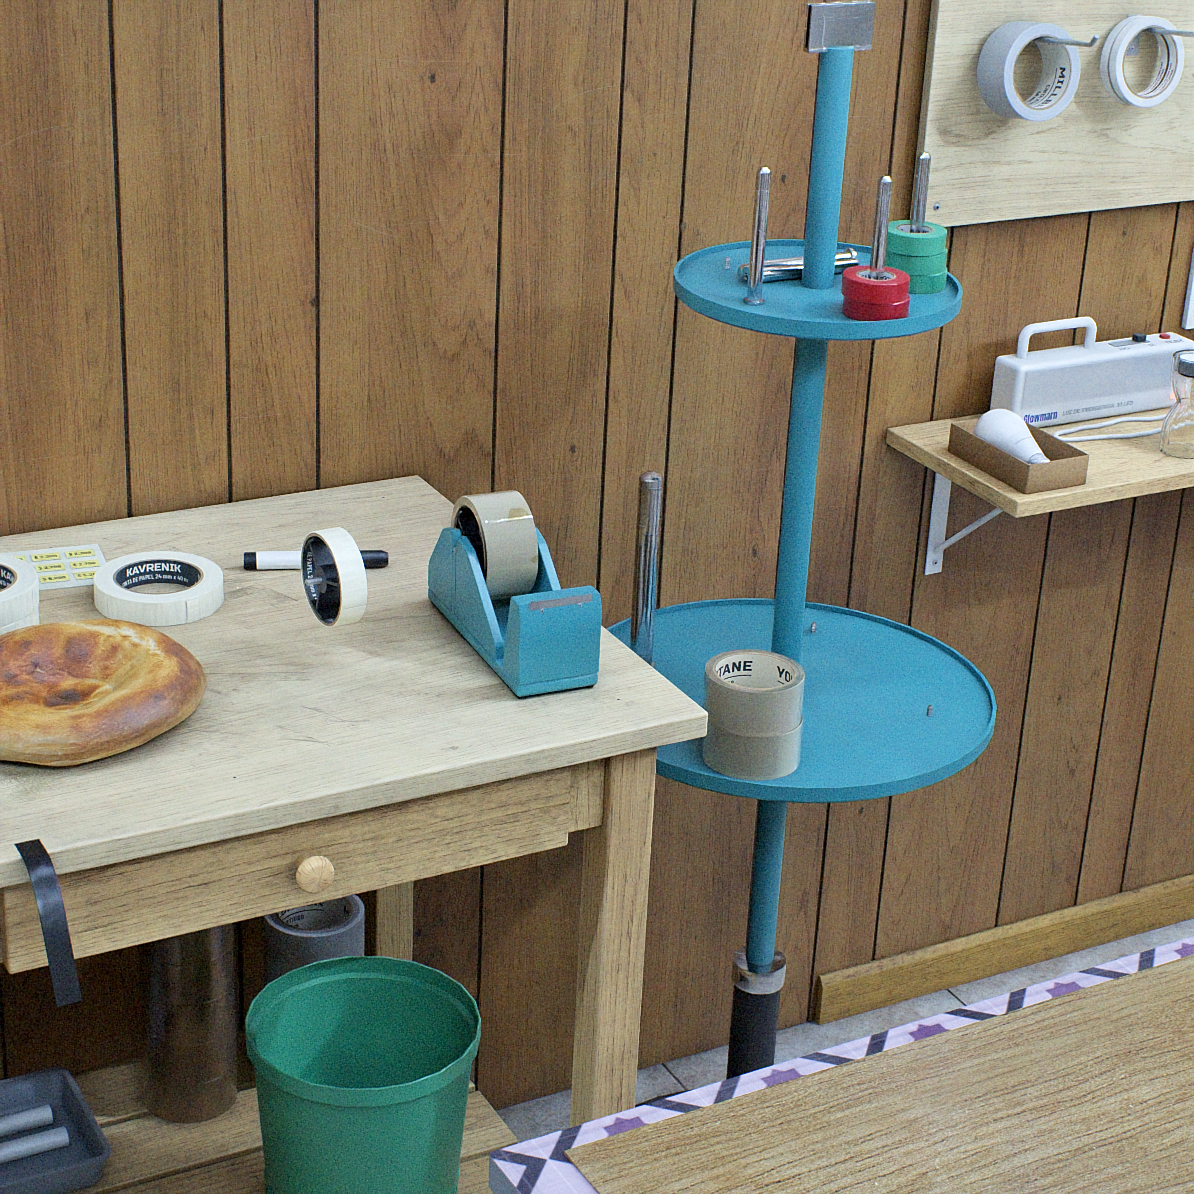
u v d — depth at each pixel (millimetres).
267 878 1878
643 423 2598
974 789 3068
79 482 2306
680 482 2653
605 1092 2162
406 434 2460
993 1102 1553
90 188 2198
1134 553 3042
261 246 2302
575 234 2465
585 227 2467
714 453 2660
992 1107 1548
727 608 2666
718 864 2904
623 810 2043
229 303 2309
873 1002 3114
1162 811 3262
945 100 2602
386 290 2385
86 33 2141
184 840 1805
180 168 2232
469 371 2467
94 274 2232
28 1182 2301
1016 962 3220
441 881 2708
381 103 2304
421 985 2305
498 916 2769
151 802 1824
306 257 2329
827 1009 3077
